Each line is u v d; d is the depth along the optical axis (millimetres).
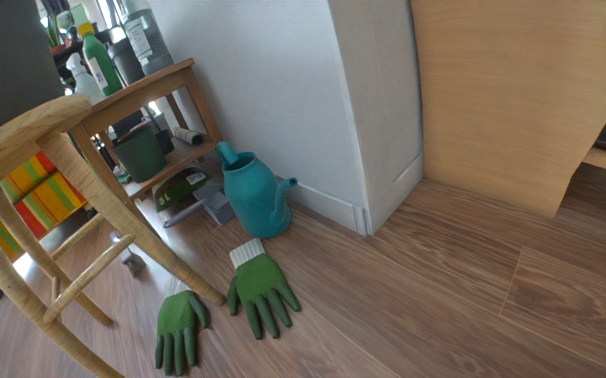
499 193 393
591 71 175
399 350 265
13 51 122
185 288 421
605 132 232
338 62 261
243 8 315
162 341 335
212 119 618
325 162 412
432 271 341
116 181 491
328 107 326
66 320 431
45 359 331
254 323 334
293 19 267
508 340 221
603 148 231
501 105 308
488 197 417
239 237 536
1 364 311
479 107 340
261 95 434
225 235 556
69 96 194
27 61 143
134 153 529
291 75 340
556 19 176
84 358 211
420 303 308
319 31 254
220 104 609
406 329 285
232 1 321
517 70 258
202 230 598
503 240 335
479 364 215
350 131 318
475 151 391
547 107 251
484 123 348
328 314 337
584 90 194
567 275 242
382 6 288
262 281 393
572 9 152
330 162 402
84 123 405
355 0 239
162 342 334
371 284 358
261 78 400
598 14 130
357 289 358
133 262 526
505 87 287
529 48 227
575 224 294
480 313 264
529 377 176
